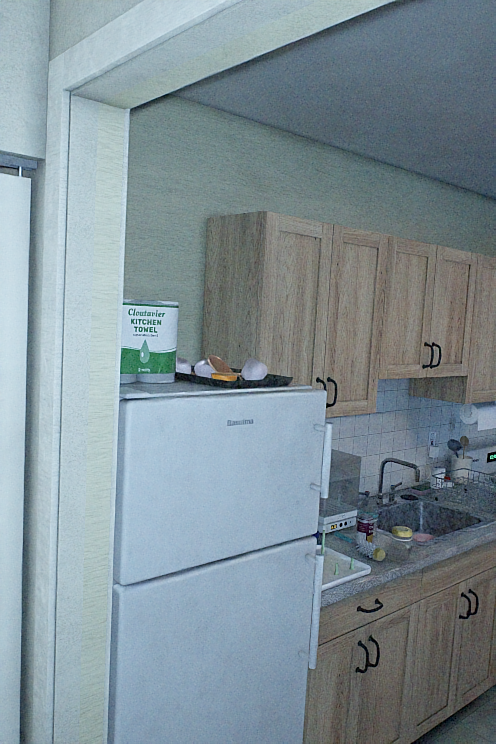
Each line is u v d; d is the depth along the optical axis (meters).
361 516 2.469
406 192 3.103
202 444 1.531
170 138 2.196
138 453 1.414
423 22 1.548
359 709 2.256
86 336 1.097
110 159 1.091
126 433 1.395
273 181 2.529
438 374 2.865
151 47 0.840
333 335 2.368
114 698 1.460
